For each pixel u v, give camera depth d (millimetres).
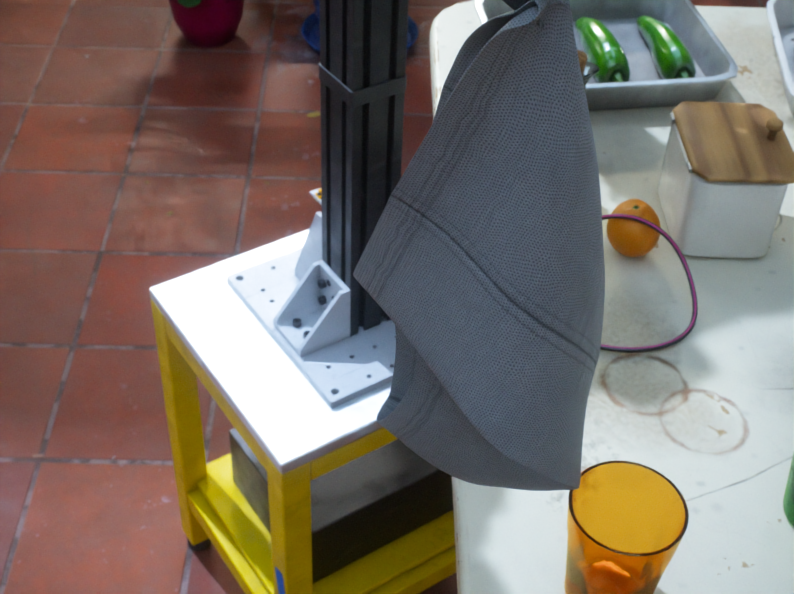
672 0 1390
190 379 1437
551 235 544
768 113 1083
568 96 512
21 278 2081
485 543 819
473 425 597
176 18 2678
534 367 577
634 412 920
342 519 1396
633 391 938
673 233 1075
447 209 559
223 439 1813
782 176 1007
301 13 2865
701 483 868
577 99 515
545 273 553
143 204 2258
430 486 1468
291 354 1269
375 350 1278
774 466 883
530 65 507
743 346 983
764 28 1411
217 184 2317
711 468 880
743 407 929
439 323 592
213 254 2154
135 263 2124
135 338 1976
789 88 1230
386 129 1141
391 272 601
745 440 902
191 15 2639
